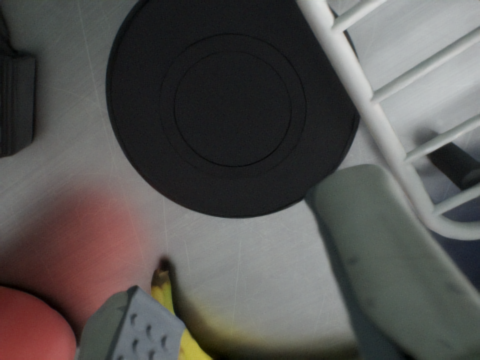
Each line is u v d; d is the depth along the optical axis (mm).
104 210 171
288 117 136
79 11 130
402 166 119
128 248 181
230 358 219
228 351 216
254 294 193
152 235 176
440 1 123
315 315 198
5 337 168
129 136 143
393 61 133
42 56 138
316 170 147
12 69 127
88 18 131
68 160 159
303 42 123
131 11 122
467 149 148
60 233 178
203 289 192
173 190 154
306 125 138
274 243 176
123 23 124
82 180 163
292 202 155
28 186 166
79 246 182
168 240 178
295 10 119
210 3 119
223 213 158
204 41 124
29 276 193
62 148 156
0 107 134
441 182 156
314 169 146
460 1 123
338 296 191
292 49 125
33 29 133
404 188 125
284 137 140
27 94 139
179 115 138
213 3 119
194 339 198
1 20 131
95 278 192
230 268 185
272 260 181
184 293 194
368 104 110
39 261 188
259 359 218
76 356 224
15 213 174
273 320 201
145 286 193
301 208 165
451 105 140
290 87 131
